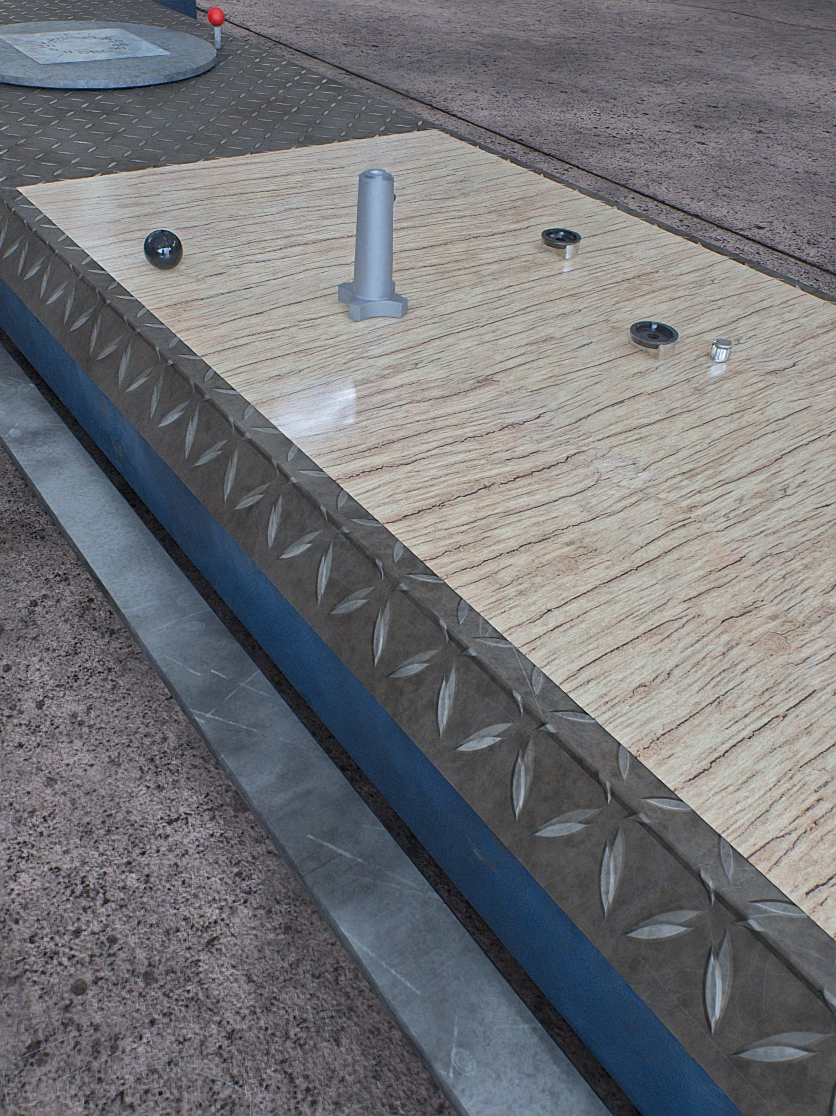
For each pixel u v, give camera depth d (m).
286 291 0.838
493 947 0.552
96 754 0.643
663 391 0.736
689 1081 0.411
